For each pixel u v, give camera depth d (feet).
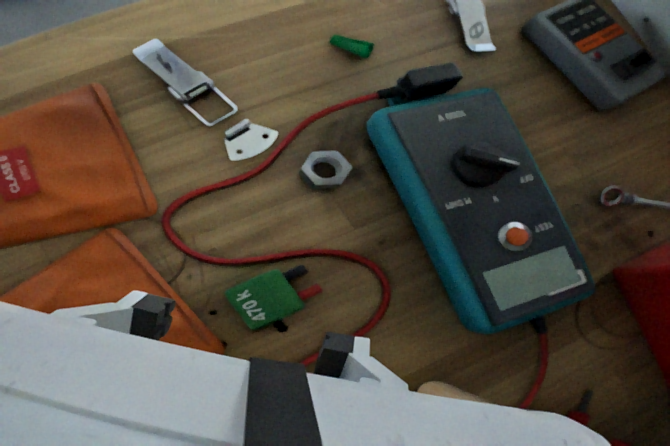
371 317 1.203
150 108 1.200
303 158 1.242
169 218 1.151
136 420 0.315
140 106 1.197
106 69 1.198
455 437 0.364
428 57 1.350
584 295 1.171
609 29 1.347
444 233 1.136
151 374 0.374
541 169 1.349
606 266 1.334
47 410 0.312
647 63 1.298
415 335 1.213
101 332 0.421
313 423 0.320
